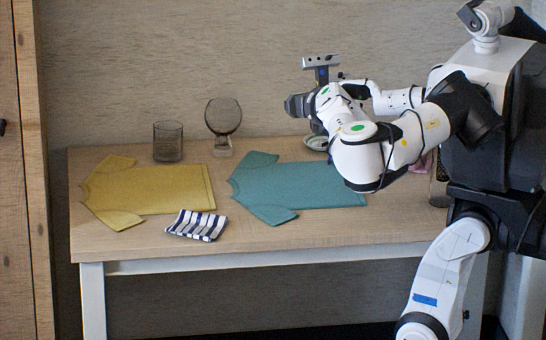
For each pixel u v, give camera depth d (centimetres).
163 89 378.3
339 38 379.1
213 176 366.8
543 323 364.8
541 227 305.4
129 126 382.0
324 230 341.8
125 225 341.2
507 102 287.6
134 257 333.3
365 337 427.5
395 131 265.2
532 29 313.2
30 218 334.5
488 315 431.3
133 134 383.4
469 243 311.1
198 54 374.9
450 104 275.2
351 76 385.2
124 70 373.8
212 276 409.6
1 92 317.7
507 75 286.9
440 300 326.2
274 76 381.6
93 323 342.8
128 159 373.7
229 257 342.0
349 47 380.9
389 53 383.7
